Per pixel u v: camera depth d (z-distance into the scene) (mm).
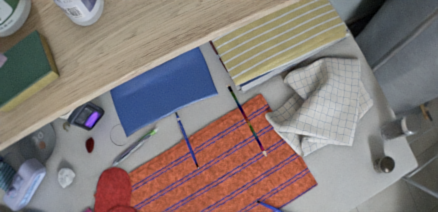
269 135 841
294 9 868
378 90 861
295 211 812
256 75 838
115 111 862
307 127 803
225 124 848
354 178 823
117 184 817
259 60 842
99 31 474
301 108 814
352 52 880
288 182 821
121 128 854
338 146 838
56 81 462
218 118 855
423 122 1744
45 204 821
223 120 850
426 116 1565
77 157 842
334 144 839
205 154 836
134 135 850
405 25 1107
